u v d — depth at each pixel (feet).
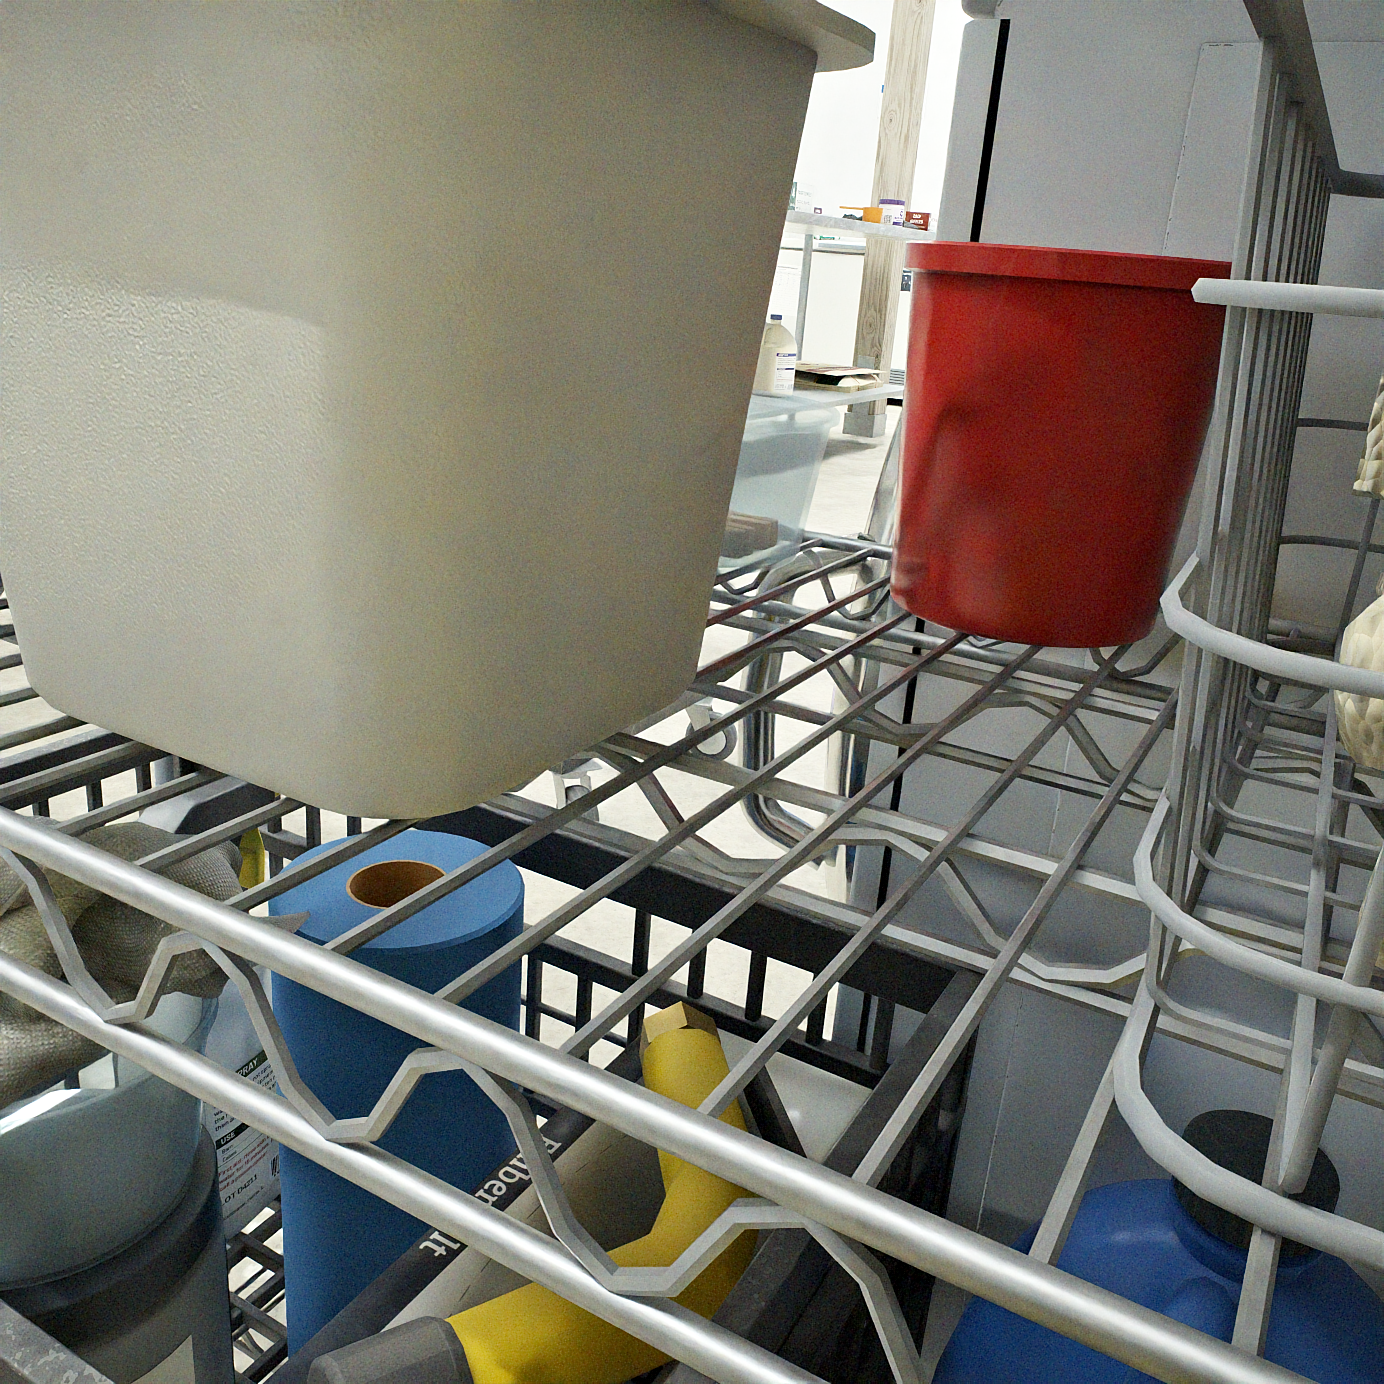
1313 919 0.689
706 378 0.849
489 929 1.692
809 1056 1.795
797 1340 1.303
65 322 0.713
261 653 0.723
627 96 0.675
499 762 0.770
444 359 0.627
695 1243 0.528
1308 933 0.675
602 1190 1.540
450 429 0.645
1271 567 1.121
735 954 4.632
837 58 0.866
